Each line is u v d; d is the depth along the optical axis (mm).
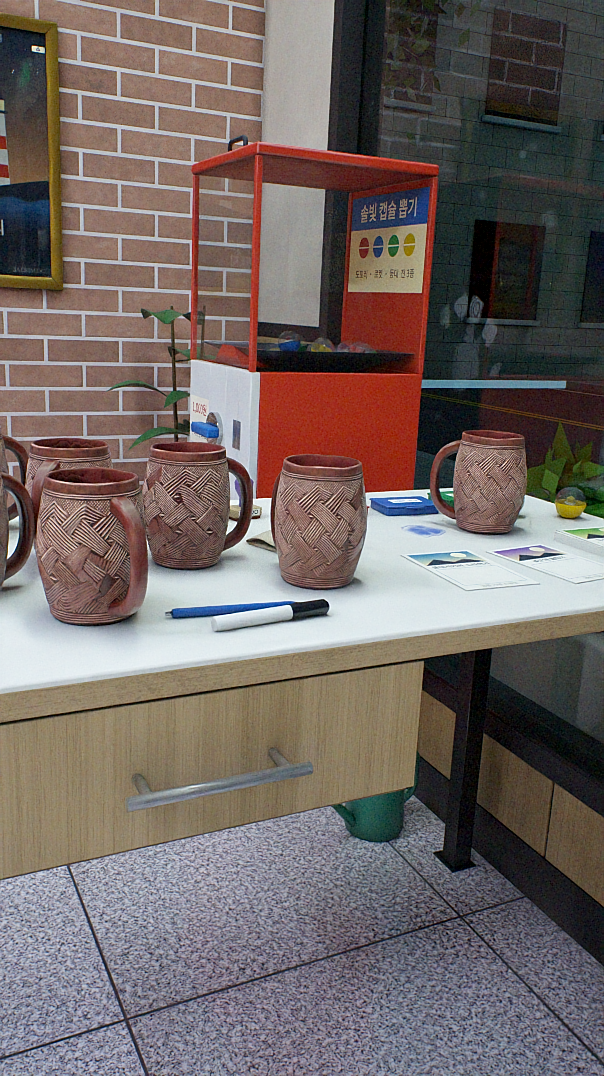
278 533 978
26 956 1473
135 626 844
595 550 1181
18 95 2207
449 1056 1316
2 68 2178
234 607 885
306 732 844
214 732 800
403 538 1218
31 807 741
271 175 1827
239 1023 1357
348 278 2070
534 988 1456
